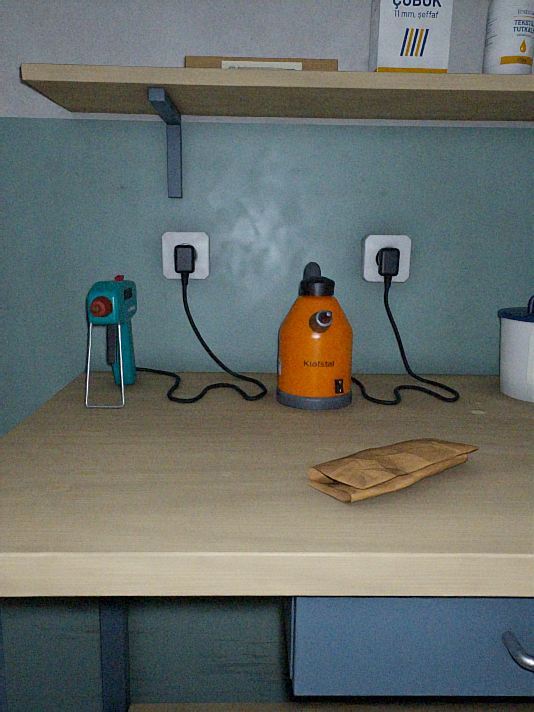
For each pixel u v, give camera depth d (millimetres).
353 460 628
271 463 681
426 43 902
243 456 701
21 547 493
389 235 1048
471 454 720
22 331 1108
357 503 582
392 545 505
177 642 1250
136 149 1046
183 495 594
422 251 1094
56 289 1093
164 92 843
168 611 1235
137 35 1009
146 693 1273
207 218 1073
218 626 1245
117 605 1146
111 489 606
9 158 1045
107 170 1052
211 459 690
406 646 553
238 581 493
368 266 1056
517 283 1111
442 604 545
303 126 1045
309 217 1077
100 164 1050
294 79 824
